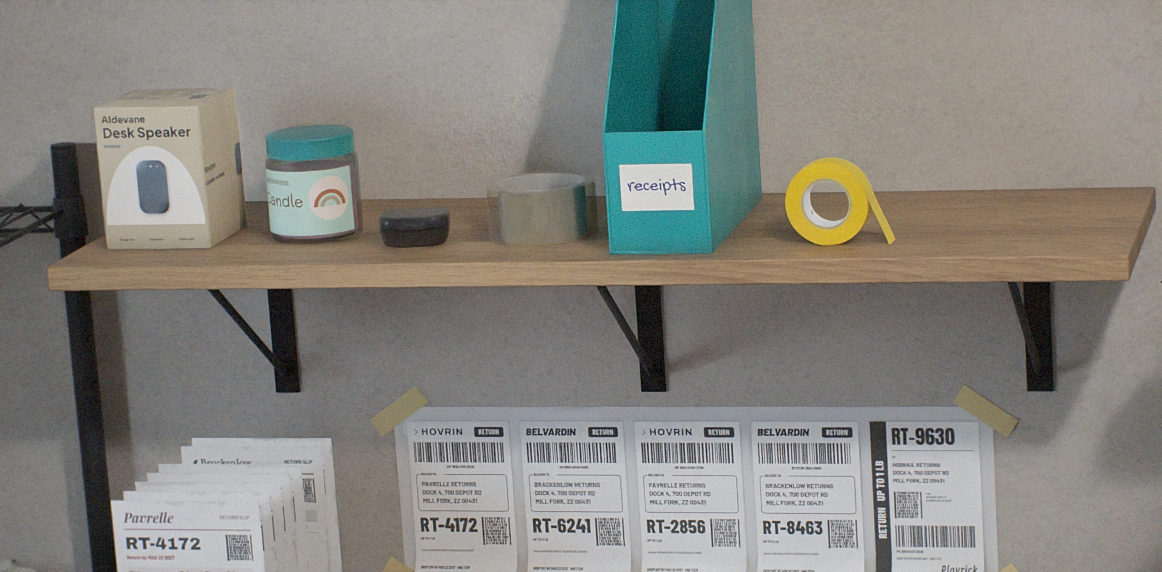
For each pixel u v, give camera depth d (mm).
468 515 3281
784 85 3115
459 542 3290
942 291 3124
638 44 3019
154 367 3325
